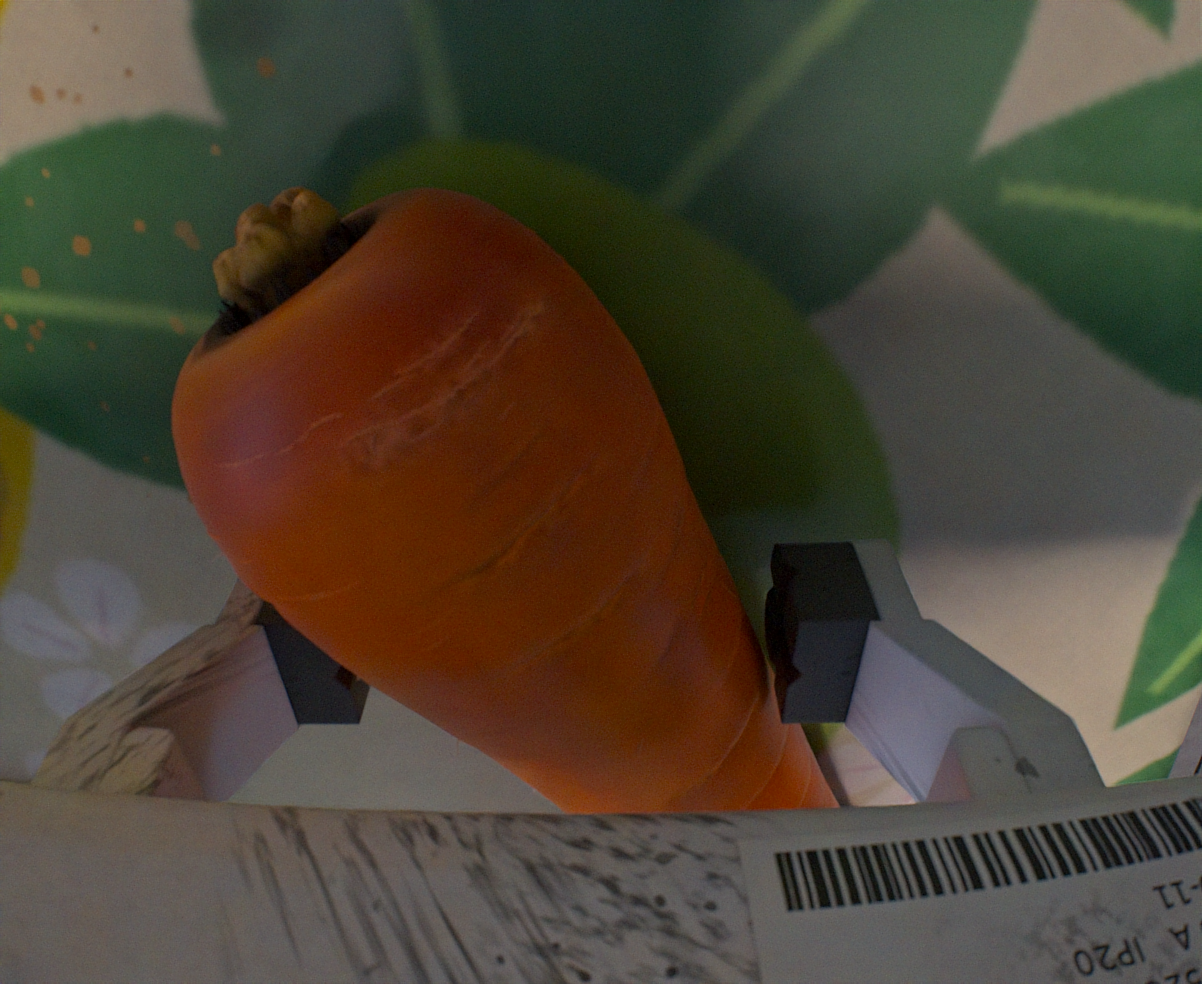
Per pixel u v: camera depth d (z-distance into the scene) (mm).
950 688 85
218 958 55
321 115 93
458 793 155
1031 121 93
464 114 93
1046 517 123
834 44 89
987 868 58
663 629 85
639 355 109
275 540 69
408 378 64
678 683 90
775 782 111
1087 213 99
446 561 69
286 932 56
